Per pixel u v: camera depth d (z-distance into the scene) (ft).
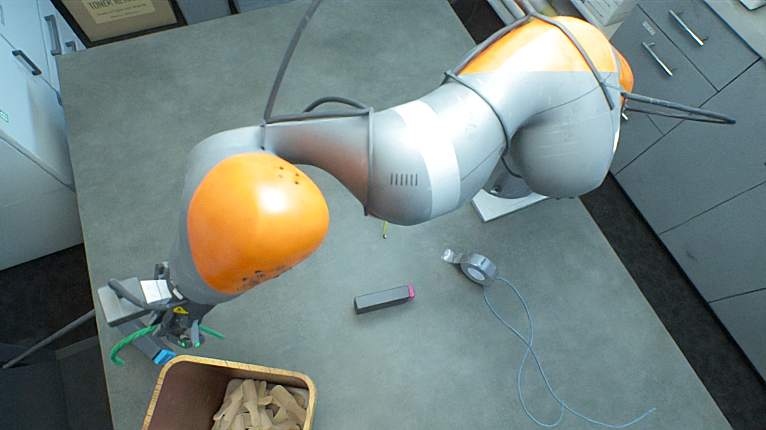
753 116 4.343
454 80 1.480
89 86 4.002
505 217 3.716
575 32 1.441
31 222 4.752
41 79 4.673
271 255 1.205
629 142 5.883
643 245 6.279
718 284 5.377
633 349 3.311
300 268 3.405
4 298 5.377
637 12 5.111
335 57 4.351
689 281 6.066
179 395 2.272
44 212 4.694
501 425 3.025
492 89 1.389
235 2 7.050
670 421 3.110
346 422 2.968
